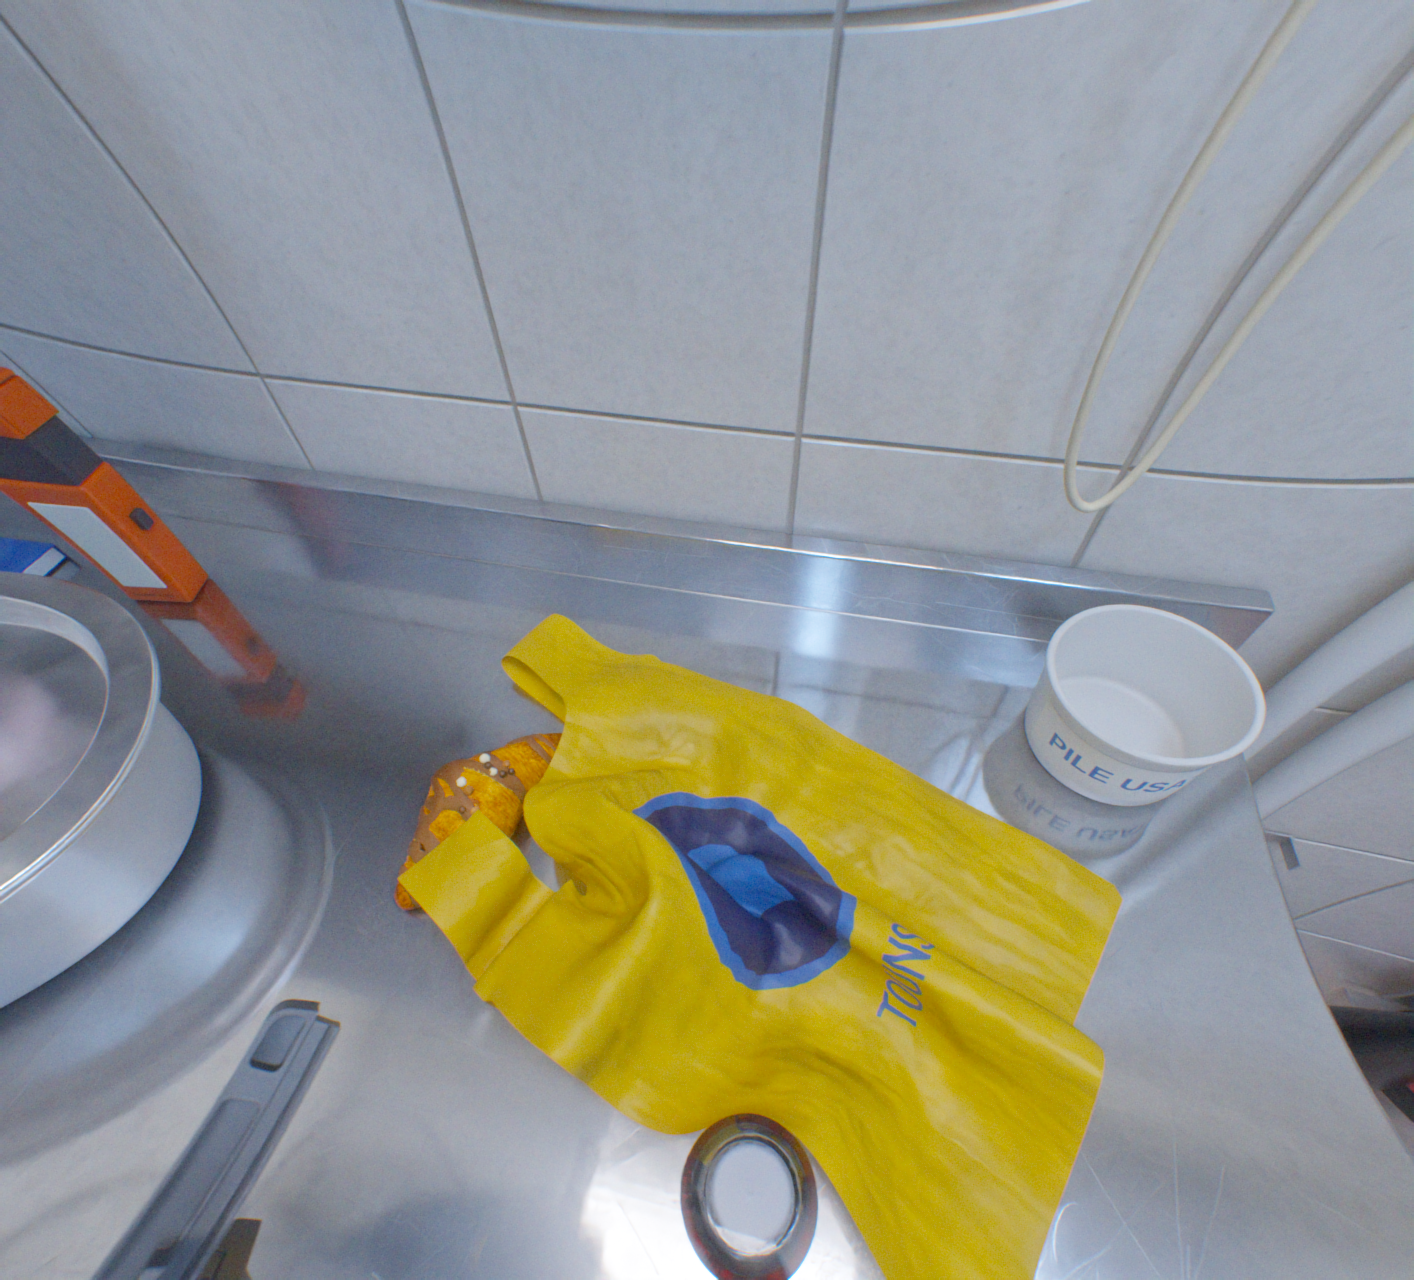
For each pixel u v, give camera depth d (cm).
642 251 41.0
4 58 43.5
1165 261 36.2
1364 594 48.9
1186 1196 36.0
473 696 54.0
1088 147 33.5
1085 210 35.1
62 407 62.8
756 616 57.6
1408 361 38.5
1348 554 46.8
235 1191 17.0
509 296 44.9
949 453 46.9
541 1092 38.8
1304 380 39.4
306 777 50.5
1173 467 44.3
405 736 52.2
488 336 47.5
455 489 58.7
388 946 43.6
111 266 50.5
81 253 50.4
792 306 41.5
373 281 46.2
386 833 47.8
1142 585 50.1
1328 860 74.2
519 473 56.4
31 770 39.9
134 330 54.1
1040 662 54.0
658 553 56.6
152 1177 38.0
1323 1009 40.4
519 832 47.5
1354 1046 83.5
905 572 52.5
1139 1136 37.0
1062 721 44.6
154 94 41.8
